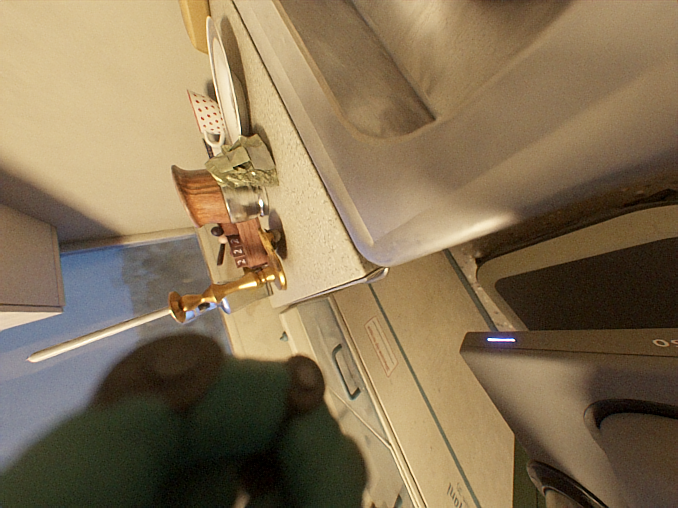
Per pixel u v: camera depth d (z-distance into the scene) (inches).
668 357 6.13
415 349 15.78
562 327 15.93
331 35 4.72
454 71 6.04
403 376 13.83
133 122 12.42
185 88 12.00
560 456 9.05
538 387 8.99
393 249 2.92
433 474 11.81
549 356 8.47
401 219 2.68
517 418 10.25
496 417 18.03
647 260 11.74
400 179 2.50
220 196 7.36
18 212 14.14
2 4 7.21
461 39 5.68
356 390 12.37
